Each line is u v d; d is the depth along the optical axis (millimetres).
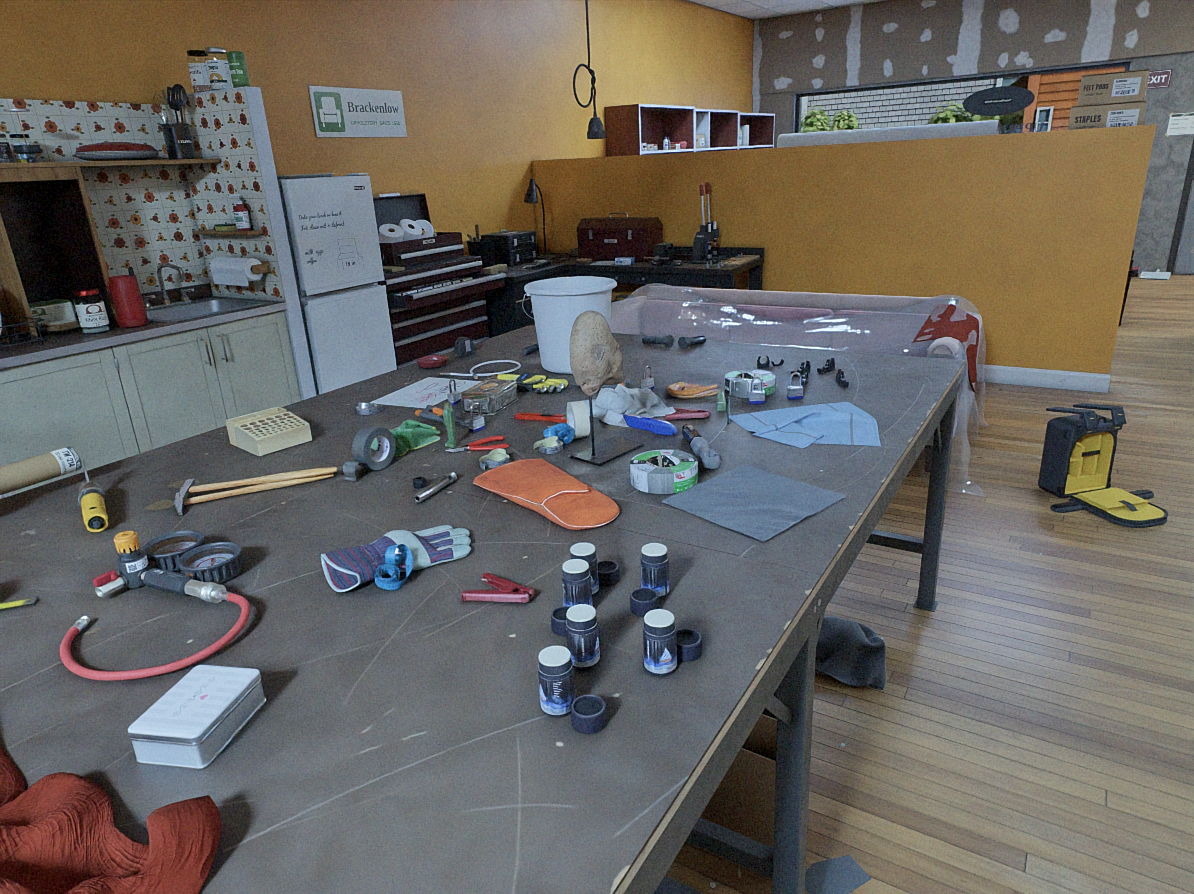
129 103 3826
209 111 3846
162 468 1908
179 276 4138
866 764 2067
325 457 1925
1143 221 8529
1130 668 2390
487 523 1528
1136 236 8599
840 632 2457
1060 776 2005
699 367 2554
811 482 1638
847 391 2227
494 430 2056
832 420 1986
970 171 4887
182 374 3620
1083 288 4771
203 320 3639
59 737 1006
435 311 5117
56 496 1772
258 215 3899
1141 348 5798
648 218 5762
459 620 1209
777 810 1458
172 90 3738
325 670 1107
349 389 2508
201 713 955
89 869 804
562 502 1541
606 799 860
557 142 6782
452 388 2457
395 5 5112
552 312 2472
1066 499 3495
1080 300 4798
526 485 1634
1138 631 2562
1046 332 4943
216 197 4024
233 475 1840
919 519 3377
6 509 1716
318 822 852
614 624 1177
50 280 3626
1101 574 2896
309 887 777
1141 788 1961
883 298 4372
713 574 1302
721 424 2012
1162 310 6938
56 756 974
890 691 2334
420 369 2710
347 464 1771
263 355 3960
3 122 3418
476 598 1252
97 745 988
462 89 5725
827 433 1907
